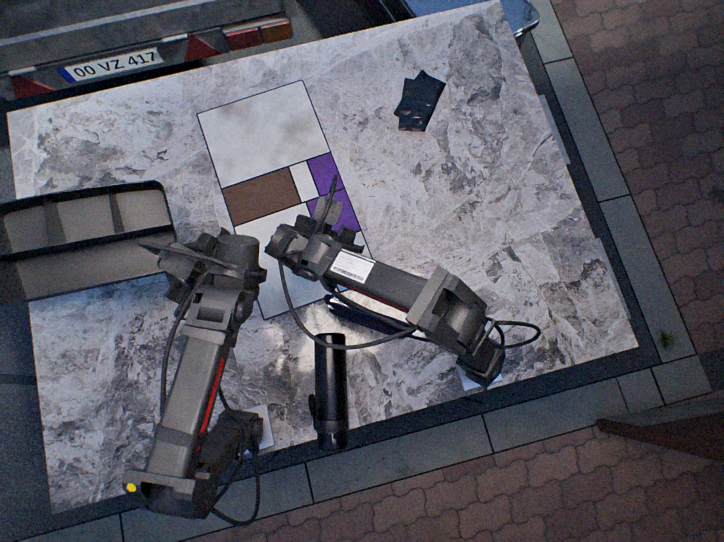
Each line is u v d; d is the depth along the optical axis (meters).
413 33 1.187
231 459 0.733
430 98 1.122
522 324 0.727
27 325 1.764
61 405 0.978
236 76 1.157
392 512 1.620
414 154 1.111
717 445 1.114
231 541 1.598
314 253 0.715
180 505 0.541
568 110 1.976
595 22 2.075
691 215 1.871
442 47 1.178
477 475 1.648
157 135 1.120
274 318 1.021
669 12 2.088
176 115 1.132
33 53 1.381
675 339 1.724
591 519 1.617
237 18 1.449
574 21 2.076
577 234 1.066
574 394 1.712
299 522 1.612
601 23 2.074
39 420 1.686
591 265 1.050
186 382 0.572
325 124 1.128
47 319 1.019
